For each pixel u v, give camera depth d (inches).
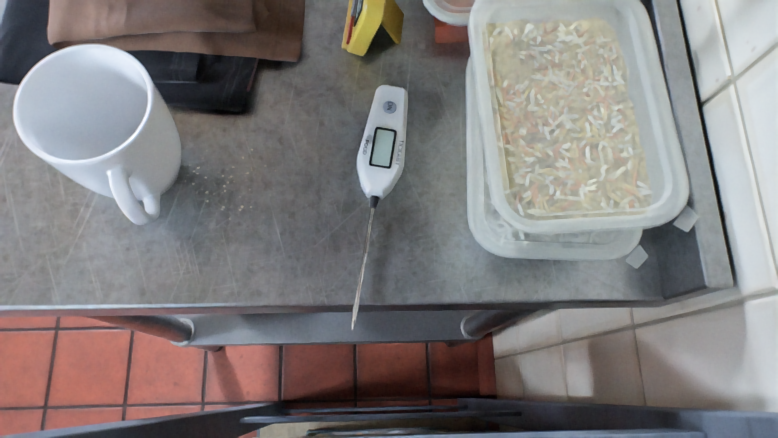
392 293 17.15
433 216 17.94
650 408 17.51
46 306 16.48
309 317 40.10
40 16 18.06
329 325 40.01
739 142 15.91
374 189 17.34
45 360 47.92
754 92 15.29
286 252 17.33
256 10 19.00
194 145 18.19
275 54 18.76
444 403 48.71
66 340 48.48
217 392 47.94
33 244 16.97
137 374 48.00
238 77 18.38
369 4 17.10
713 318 17.09
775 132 14.54
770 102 14.71
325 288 17.08
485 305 17.57
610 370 23.98
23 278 16.66
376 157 17.58
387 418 29.52
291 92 18.94
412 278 17.32
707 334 17.38
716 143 16.91
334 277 17.19
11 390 47.08
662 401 19.94
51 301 16.52
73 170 13.80
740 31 15.85
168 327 34.37
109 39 17.87
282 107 18.76
